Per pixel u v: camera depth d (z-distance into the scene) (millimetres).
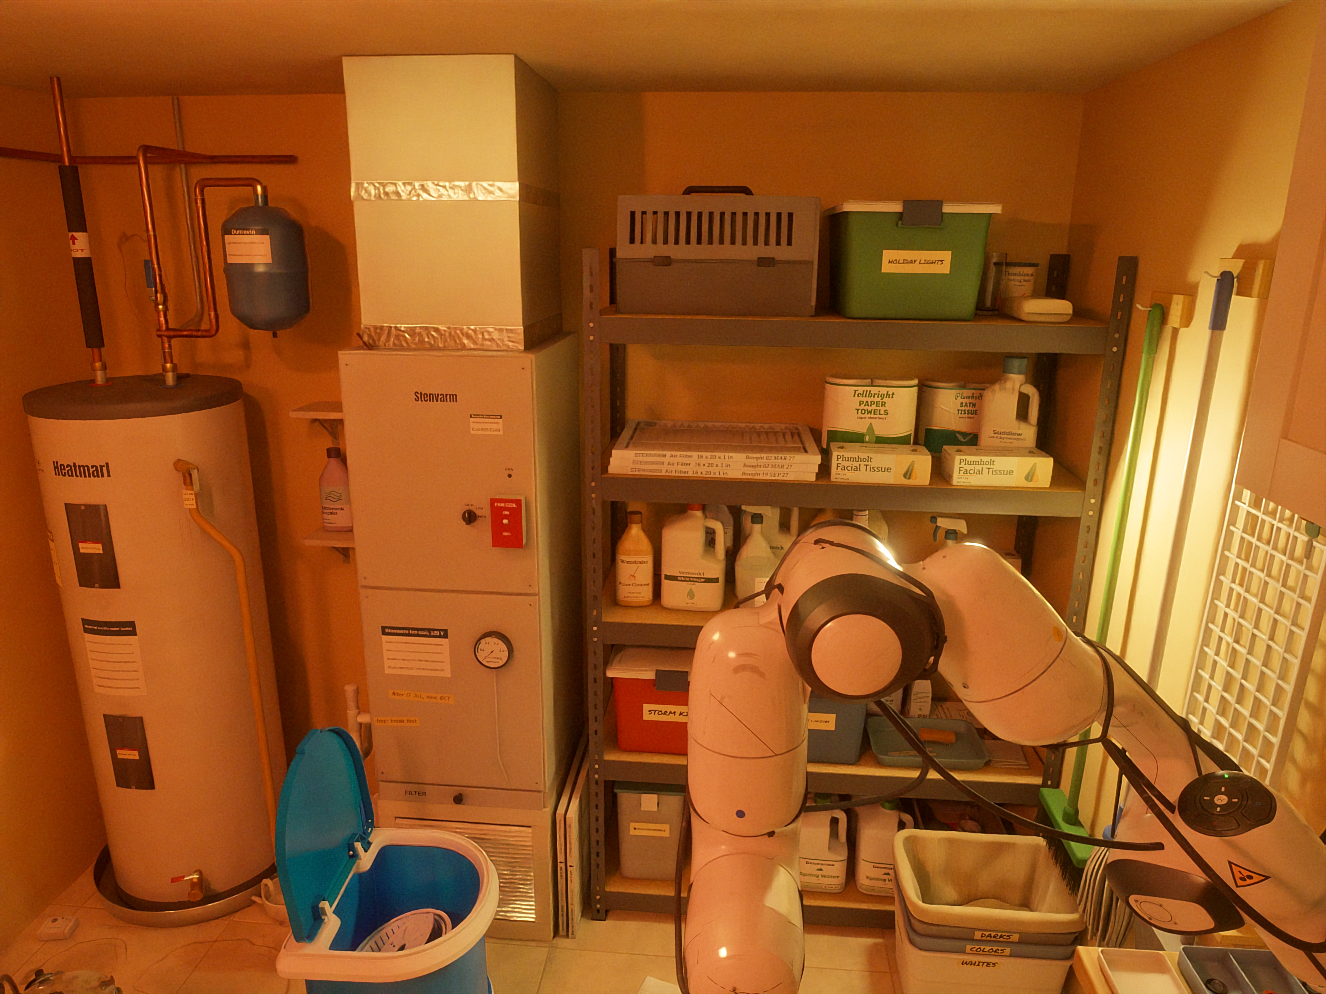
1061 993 2165
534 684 2191
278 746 2627
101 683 2281
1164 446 1765
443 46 1805
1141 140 1908
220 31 1678
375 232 1988
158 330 2256
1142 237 1891
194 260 2534
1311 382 894
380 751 2284
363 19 1587
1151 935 1594
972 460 2067
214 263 2552
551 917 2392
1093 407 2129
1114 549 1875
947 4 1447
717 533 2291
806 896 2450
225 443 2300
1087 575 2094
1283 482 923
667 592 2301
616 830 2720
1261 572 1386
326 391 2628
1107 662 768
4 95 2254
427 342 2044
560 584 2365
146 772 2339
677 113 2334
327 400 2635
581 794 2431
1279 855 686
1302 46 1350
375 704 2247
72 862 2590
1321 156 875
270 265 2111
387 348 2060
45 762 2476
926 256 1966
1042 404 2431
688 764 812
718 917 777
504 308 2009
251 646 2267
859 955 2373
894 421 2190
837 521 816
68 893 2553
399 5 1491
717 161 2358
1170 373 1749
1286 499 917
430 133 1920
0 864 2325
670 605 2308
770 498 2114
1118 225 2015
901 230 1952
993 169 2302
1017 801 2275
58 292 2468
